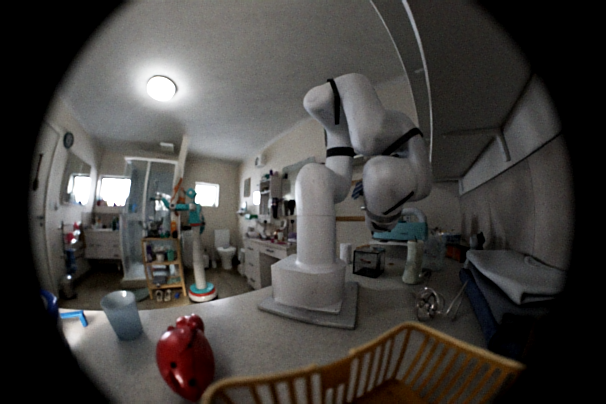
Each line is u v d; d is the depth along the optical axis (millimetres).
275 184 2042
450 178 668
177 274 1657
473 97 124
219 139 2151
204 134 1909
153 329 109
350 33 576
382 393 60
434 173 655
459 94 139
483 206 337
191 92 1020
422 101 456
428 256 347
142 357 55
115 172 1400
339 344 150
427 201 880
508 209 165
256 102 1416
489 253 151
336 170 374
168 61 547
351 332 173
